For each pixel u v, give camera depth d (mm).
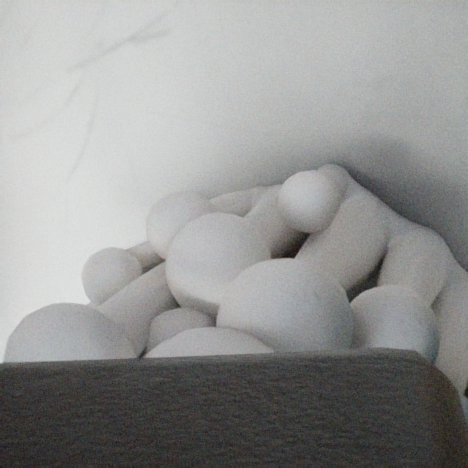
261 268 136
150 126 200
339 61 186
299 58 188
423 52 182
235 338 128
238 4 188
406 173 190
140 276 164
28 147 208
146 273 161
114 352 132
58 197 209
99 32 196
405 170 190
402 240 184
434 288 170
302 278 134
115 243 209
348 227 171
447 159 187
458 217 190
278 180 196
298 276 134
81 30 197
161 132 199
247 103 193
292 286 134
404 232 187
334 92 188
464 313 174
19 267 217
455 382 151
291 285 134
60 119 204
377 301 141
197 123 197
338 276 155
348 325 136
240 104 194
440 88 183
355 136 190
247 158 197
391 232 186
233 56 191
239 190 199
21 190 211
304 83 189
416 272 166
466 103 183
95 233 210
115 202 207
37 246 214
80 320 132
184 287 149
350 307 138
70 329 132
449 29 180
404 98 186
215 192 200
